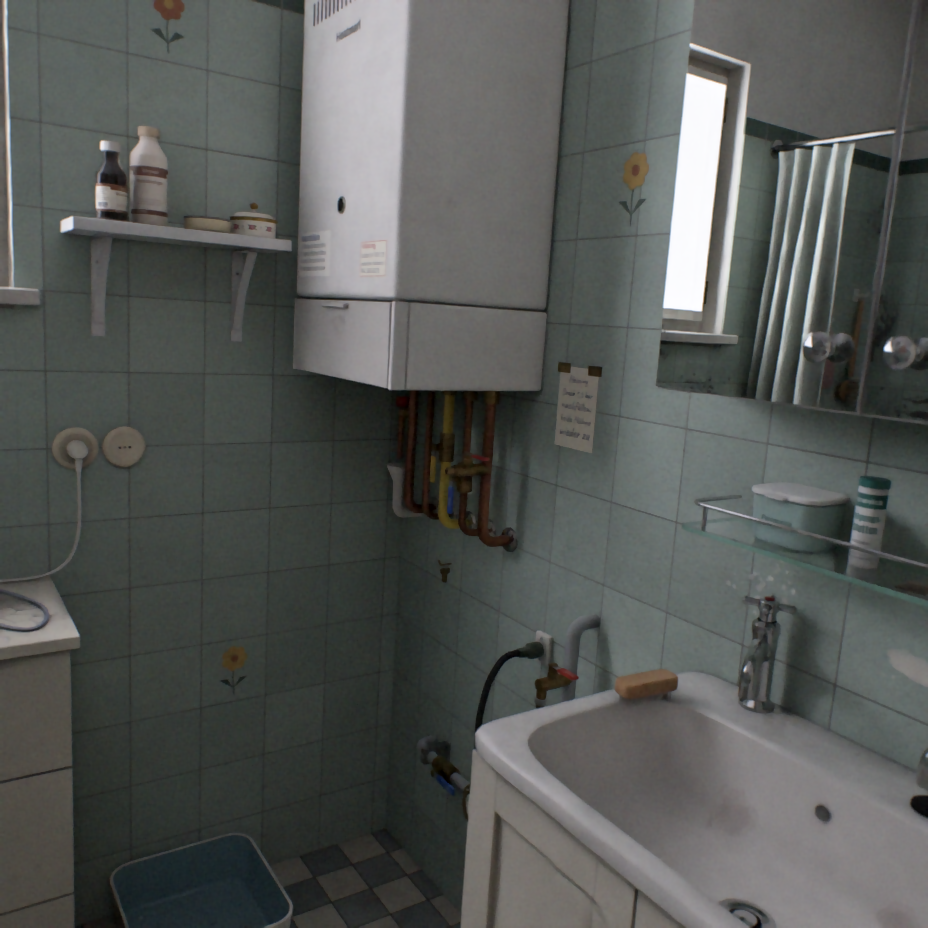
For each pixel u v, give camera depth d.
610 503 1.452
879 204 0.863
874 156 0.866
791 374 0.957
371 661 2.106
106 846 1.813
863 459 1.061
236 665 1.906
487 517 1.649
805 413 1.127
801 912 0.954
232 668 1.902
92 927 1.808
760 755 1.068
